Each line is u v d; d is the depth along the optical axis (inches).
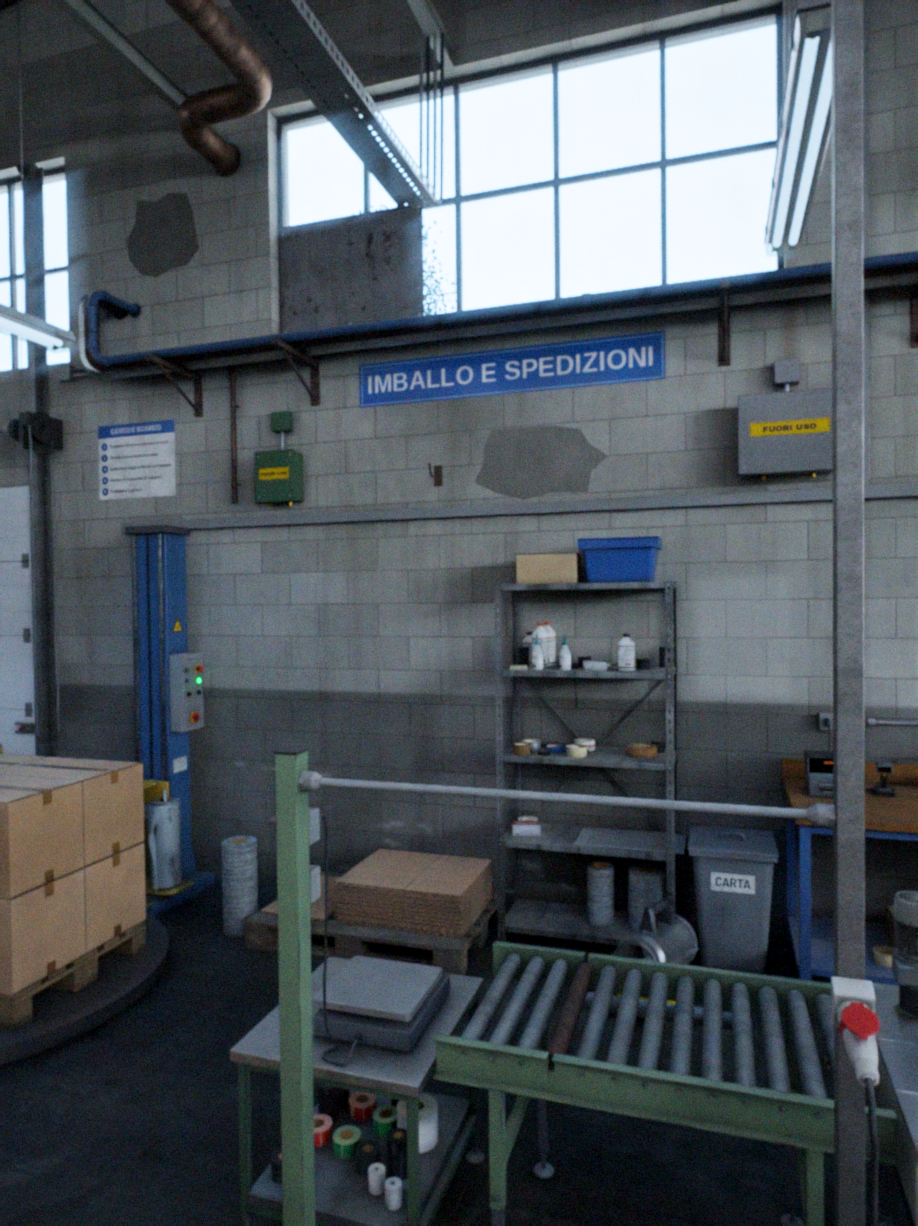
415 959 155.79
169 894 181.93
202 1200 94.96
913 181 152.16
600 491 171.91
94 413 213.12
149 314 206.95
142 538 193.57
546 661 165.53
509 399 177.70
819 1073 73.63
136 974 146.51
